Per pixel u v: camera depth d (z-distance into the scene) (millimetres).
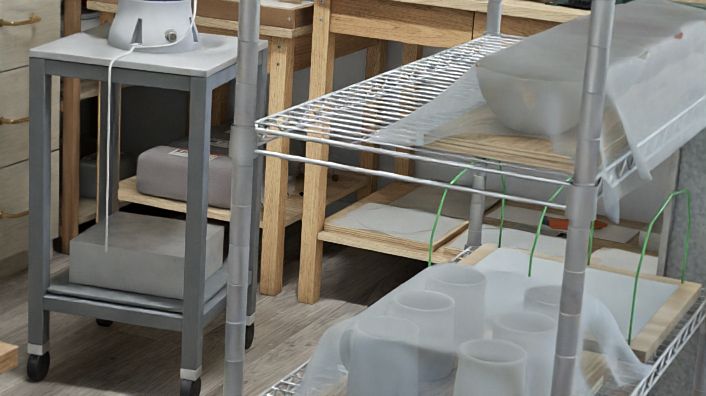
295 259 4443
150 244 3460
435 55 2401
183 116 4934
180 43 3346
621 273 2571
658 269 2929
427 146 1809
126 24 3336
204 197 3272
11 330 3774
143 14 3322
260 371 3621
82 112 5001
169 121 4961
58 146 4201
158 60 3251
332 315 4015
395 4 3791
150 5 3317
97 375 3538
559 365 1746
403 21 3793
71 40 3407
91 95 4302
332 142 1815
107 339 3756
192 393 3383
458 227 4092
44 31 4052
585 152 1676
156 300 3405
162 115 4967
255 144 1862
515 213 4315
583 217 1690
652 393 3004
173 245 3464
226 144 4369
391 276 4350
